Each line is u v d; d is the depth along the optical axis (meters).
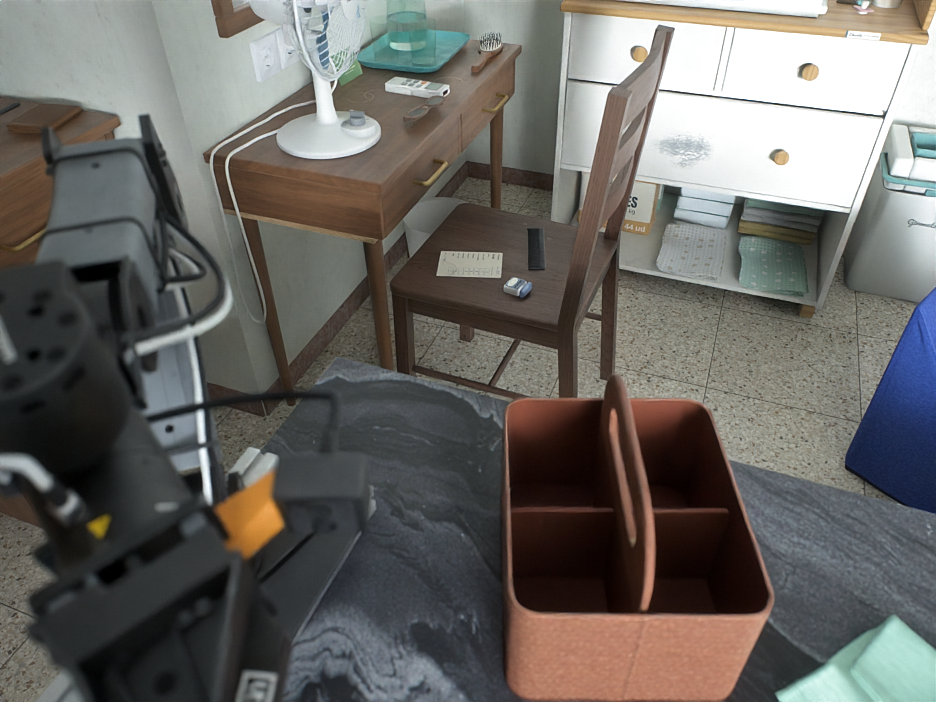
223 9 1.413
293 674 0.659
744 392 1.992
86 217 0.466
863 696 0.602
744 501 0.803
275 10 1.332
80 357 0.281
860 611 0.700
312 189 1.447
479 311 1.559
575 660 0.591
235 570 0.268
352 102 1.680
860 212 2.389
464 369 2.080
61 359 0.275
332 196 1.439
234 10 1.460
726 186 2.055
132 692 0.261
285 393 0.394
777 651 0.670
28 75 1.497
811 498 0.805
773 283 2.225
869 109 1.819
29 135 1.386
